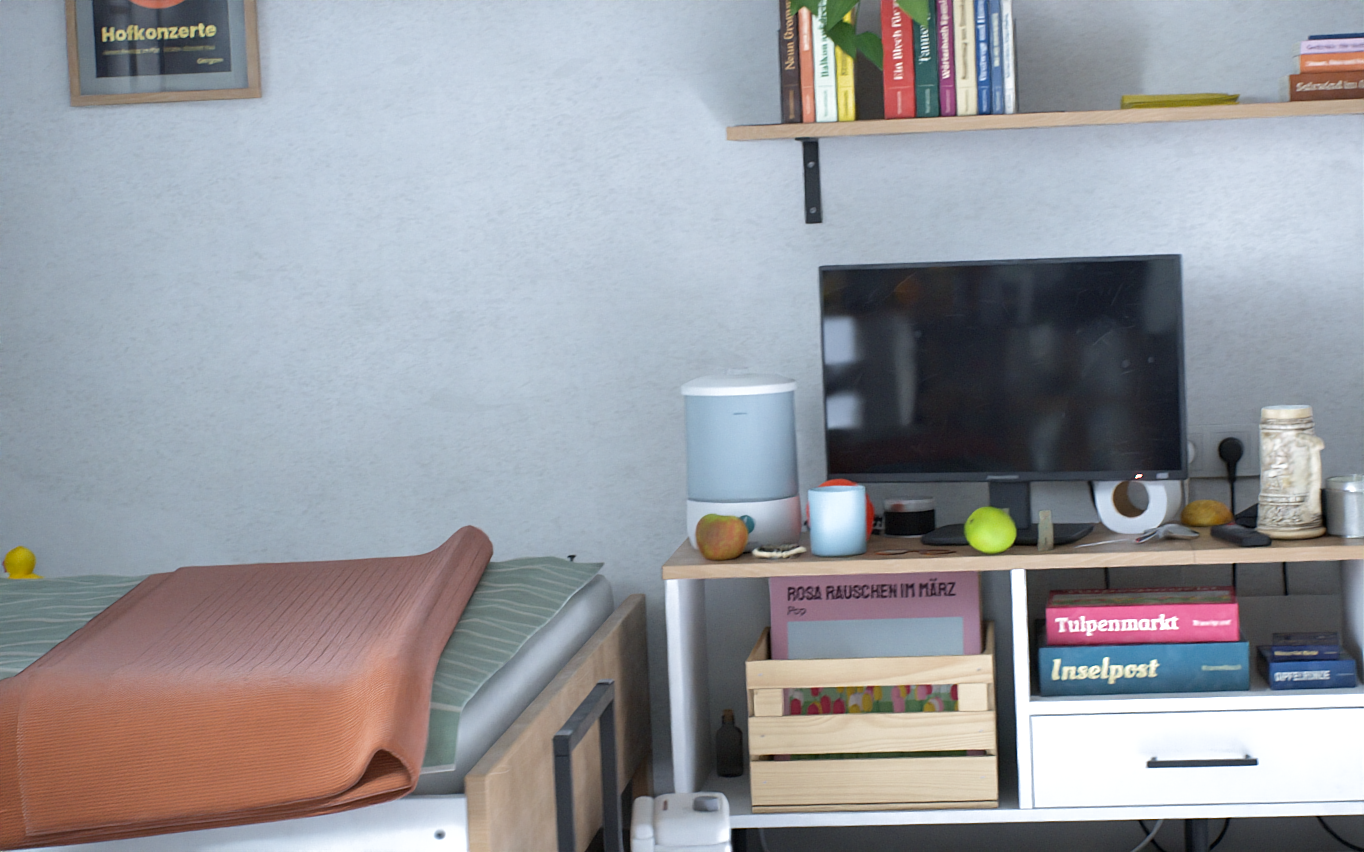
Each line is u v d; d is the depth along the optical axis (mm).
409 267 4884
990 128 4570
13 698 3475
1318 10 4716
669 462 4867
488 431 4892
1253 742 4403
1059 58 4760
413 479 4910
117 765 3408
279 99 4883
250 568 4488
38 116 4923
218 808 3392
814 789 4480
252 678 3456
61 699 3452
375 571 4398
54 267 4940
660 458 4868
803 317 4829
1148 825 4826
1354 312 4746
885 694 4696
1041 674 4470
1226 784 4411
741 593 4827
